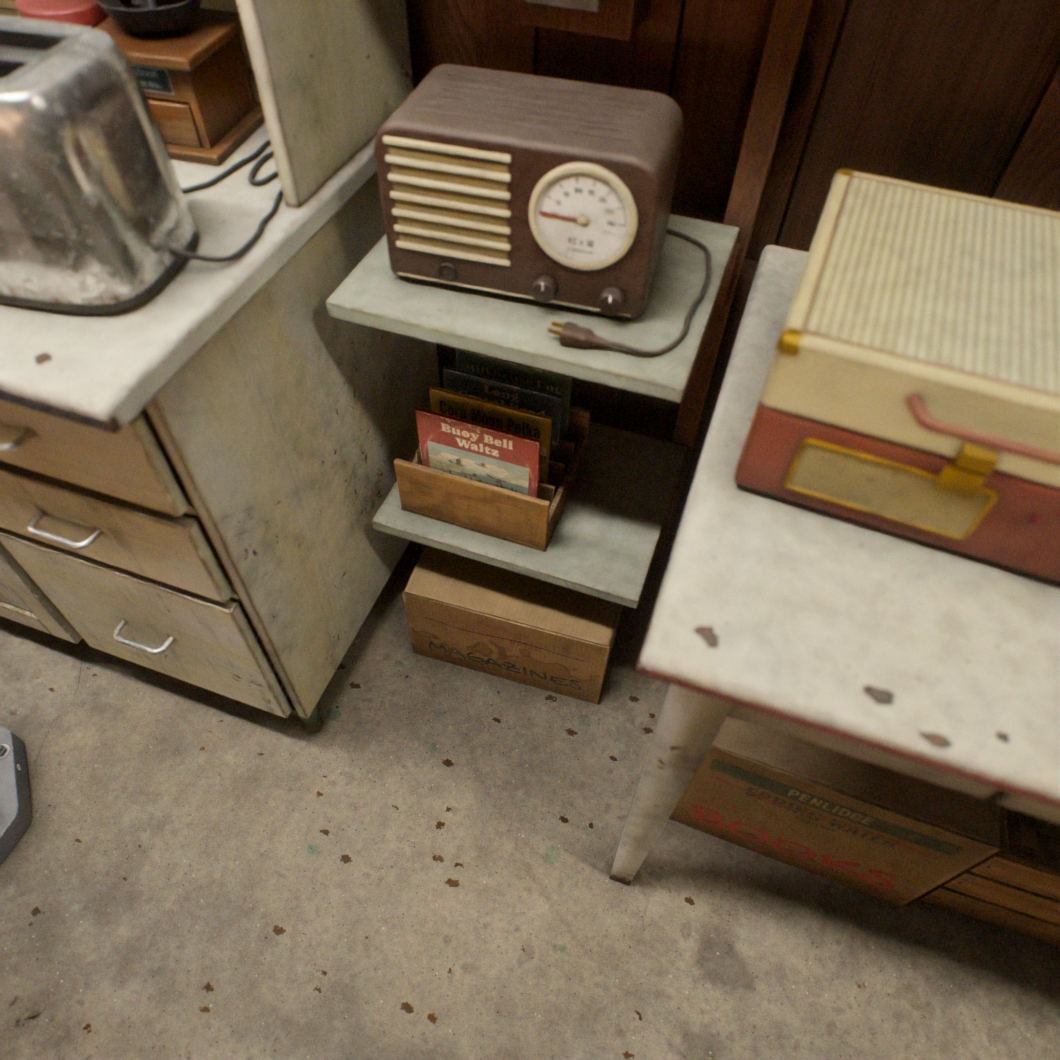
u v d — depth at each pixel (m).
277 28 0.723
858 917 1.180
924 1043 1.080
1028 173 0.920
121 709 1.368
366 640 1.466
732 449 0.739
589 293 0.837
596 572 1.135
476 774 1.308
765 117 0.889
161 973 1.114
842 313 0.589
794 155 0.995
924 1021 1.097
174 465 0.780
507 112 0.764
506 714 1.377
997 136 0.904
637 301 0.829
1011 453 0.534
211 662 1.139
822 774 1.003
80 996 1.094
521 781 1.302
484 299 0.882
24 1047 1.056
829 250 0.644
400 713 1.374
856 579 0.646
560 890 1.196
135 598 1.047
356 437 1.126
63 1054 1.052
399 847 1.231
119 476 0.797
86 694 1.384
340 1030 1.076
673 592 0.634
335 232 0.917
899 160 0.958
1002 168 0.942
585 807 1.277
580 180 0.742
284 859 1.216
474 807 1.273
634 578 1.130
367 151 0.922
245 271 0.763
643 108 0.777
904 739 0.560
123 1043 1.061
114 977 1.110
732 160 1.026
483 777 1.305
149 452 0.748
